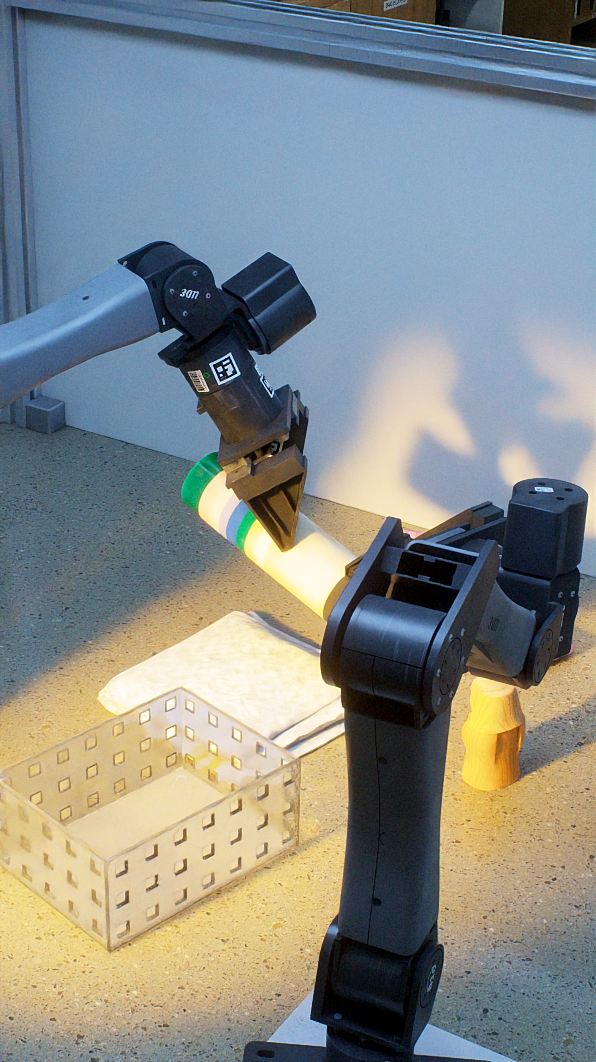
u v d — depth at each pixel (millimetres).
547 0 6259
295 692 1812
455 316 2054
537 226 1957
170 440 2350
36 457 2344
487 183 1968
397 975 1263
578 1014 1449
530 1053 1409
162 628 1969
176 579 2066
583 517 1433
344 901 1261
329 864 1612
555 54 1827
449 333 2067
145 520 2194
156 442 2364
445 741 1207
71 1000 1450
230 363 1623
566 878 1602
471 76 1885
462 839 1648
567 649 1484
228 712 1768
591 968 1498
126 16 2080
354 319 2127
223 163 2138
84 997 1454
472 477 2127
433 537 1510
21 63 2222
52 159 2270
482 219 1988
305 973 1485
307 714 1788
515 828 1665
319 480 2248
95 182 2249
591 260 1939
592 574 2093
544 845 1643
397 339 2107
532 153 1926
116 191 2237
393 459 2176
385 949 1258
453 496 2152
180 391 2309
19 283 2331
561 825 1671
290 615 2000
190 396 2303
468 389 2083
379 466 2191
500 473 2105
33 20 2201
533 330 2009
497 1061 1376
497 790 1717
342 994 1291
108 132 2208
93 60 2178
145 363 2321
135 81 2158
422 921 1253
